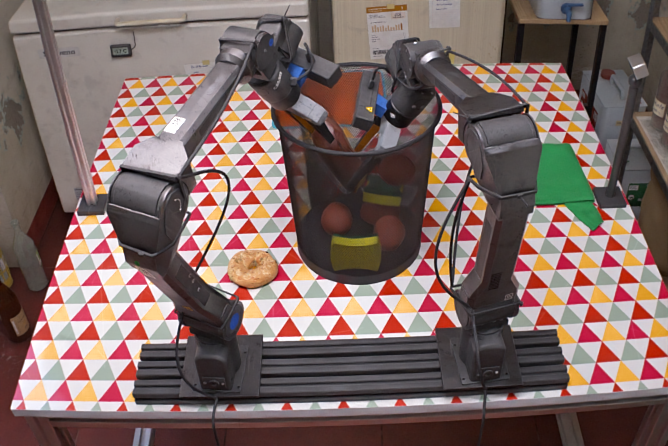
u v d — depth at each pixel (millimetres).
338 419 1249
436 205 1576
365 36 2483
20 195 2662
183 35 2420
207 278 1438
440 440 2145
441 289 1397
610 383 1218
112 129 1833
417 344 1263
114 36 2418
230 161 1714
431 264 1447
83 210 1583
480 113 974
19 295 2628
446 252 1470
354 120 1244
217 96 982
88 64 2484
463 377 1195
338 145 1380
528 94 1890
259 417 1222
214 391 1192
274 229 1536
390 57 1273
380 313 1359
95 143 2695
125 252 945
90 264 1475
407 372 1232
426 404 1207
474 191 1606
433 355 1244
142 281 1436
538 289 1387
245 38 1033
